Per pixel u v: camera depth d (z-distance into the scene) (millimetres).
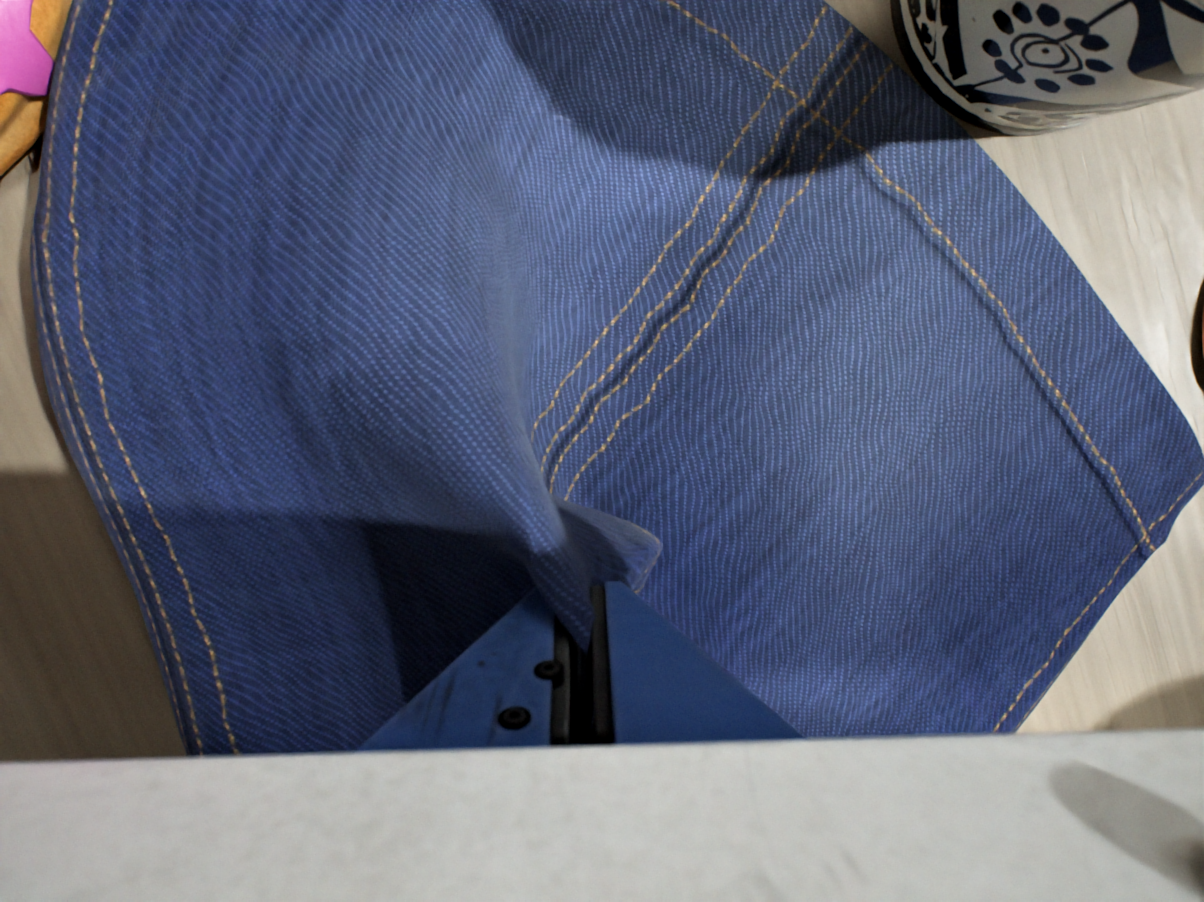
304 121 122
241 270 114
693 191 162
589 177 156
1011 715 177
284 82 125
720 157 161
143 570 137
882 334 164
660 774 51
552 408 161
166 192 121
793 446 167
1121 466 167
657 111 159
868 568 170
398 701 140
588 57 155
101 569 175
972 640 173
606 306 162
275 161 118
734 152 161
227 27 129
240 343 116
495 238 132
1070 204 167
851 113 162
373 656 137
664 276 163
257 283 113
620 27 156
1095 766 51
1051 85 132
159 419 125
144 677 178
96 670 178
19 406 171
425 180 123
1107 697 180
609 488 168
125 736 180
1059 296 166
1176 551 176
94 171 126
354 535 123
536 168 148
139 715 179
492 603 123
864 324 164
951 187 163
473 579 120
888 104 162
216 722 142
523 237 145
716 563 170
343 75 128
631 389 166
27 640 177
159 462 129
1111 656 179
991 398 167
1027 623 173
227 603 136
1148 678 179
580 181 156
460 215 125
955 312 165
